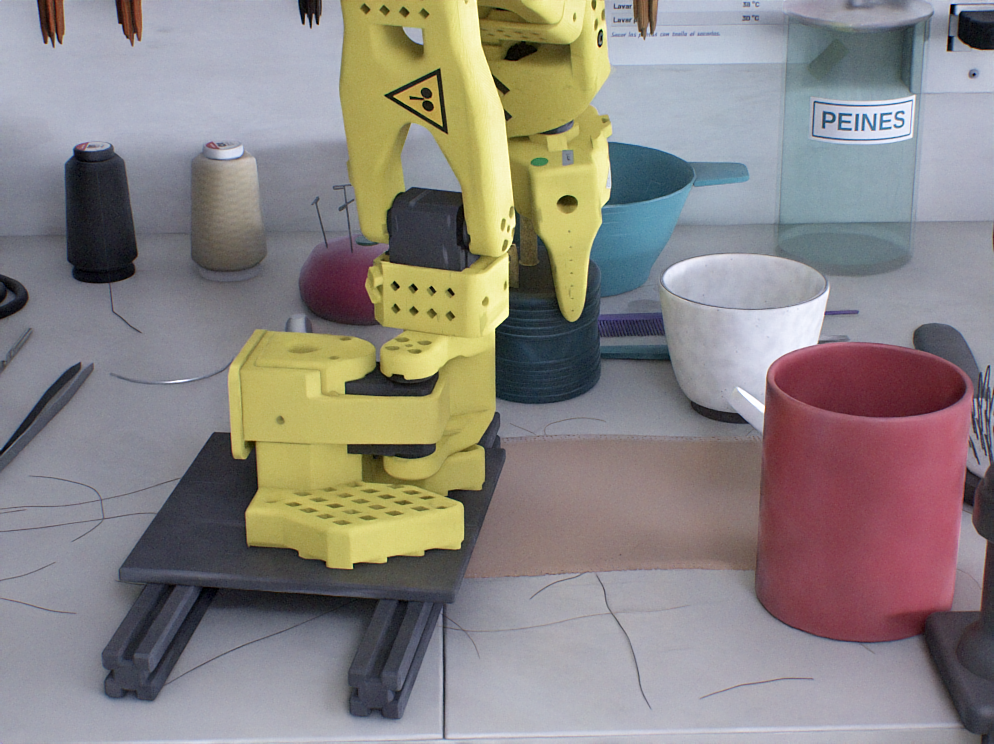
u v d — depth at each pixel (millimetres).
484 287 840
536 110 947
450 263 840
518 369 1034
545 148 959
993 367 1082
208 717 769
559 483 953
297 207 1297
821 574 810
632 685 788
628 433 1006
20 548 897
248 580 814
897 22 1156
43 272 1228
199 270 1222
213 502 876
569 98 939
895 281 1205
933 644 797
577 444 994
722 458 977
